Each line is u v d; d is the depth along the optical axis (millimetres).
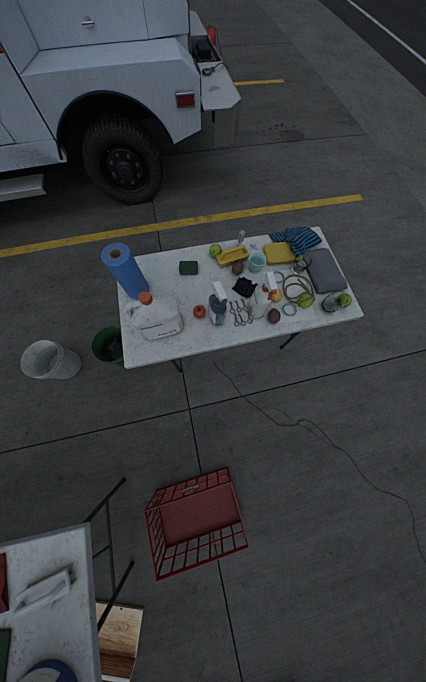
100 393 1542
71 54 1276
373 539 1292
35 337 1668
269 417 1522
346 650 1112
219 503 1332
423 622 1157
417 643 1125
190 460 1415
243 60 3328
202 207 2185
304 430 1499
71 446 1420
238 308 988
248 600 1180
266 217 2163
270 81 3114
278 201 2246
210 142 2556
